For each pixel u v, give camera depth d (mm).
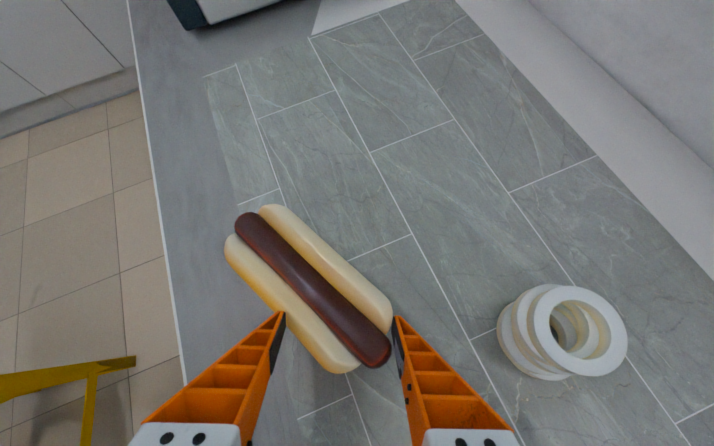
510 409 198
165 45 377
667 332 207
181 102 335
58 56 1233
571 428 191
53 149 1417
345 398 209
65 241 1216
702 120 249
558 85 300
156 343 1027
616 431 189
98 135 1427
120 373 1000
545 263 232
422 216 256
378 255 246
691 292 216
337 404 208
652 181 252
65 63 1262
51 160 1391
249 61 350
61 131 1458
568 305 188
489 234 245
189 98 337
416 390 135
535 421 194
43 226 1253
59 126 1473
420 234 250
